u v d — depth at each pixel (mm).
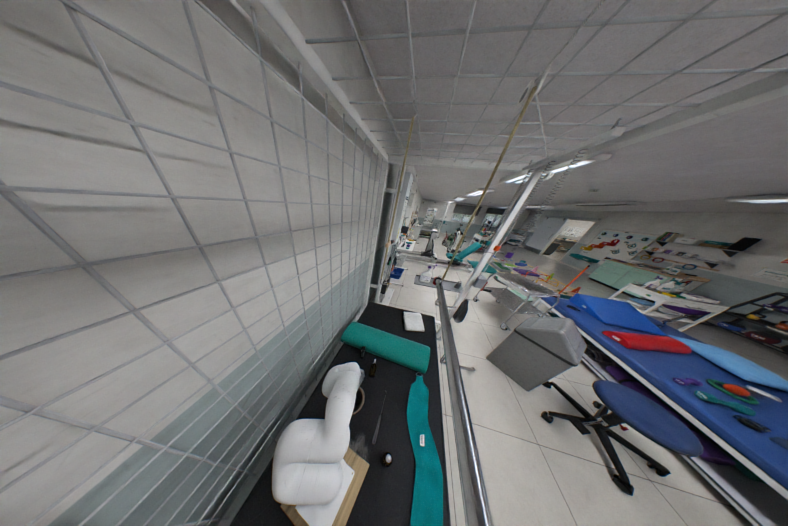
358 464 570
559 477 886
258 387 590
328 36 441
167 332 302
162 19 207
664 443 786
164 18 208
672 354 1375
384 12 494
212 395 426
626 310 1842
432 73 694
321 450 355
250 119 328
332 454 353
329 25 434
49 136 167
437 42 564
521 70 632
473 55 595
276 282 524
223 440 507
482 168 919
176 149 249
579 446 1020
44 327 193
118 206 216
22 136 157
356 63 580
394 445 635
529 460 936
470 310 2334
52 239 156
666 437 801
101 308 227
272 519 463
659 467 919
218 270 353
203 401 408
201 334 358
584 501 817
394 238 1602
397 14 495
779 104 649
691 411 971
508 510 767
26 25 146
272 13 251
